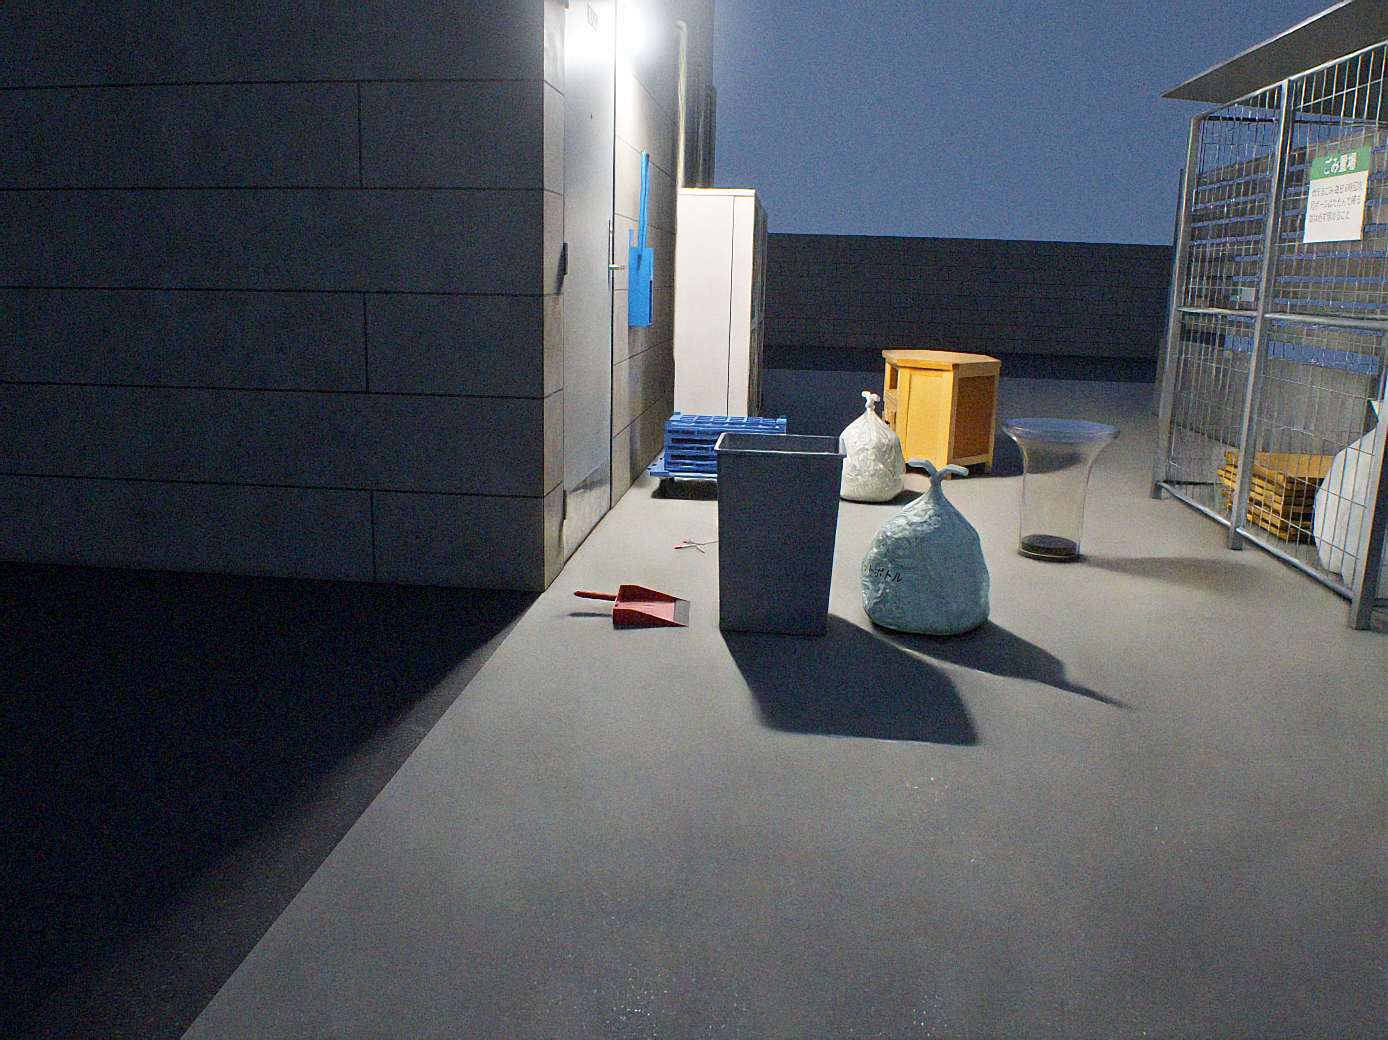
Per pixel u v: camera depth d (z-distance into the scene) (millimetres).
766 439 3242
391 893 1731
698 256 5196
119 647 2800
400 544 3405
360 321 3263
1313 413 5840
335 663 2738
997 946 1628
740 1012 1470
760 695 2606
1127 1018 1464
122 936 1585
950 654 2922
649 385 5593
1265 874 1836
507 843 1898
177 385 3366
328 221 3207
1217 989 1526
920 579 3001
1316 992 1517
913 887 1788
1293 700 2633
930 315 15612
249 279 3269
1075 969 1573
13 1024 1381
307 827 1927
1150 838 1958
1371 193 5377
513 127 3095
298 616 3098
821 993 1513
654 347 5718
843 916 1702
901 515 3098
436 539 3389
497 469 3320
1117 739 2391
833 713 2507
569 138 3469
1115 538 4310
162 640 2864
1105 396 9897
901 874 1828
